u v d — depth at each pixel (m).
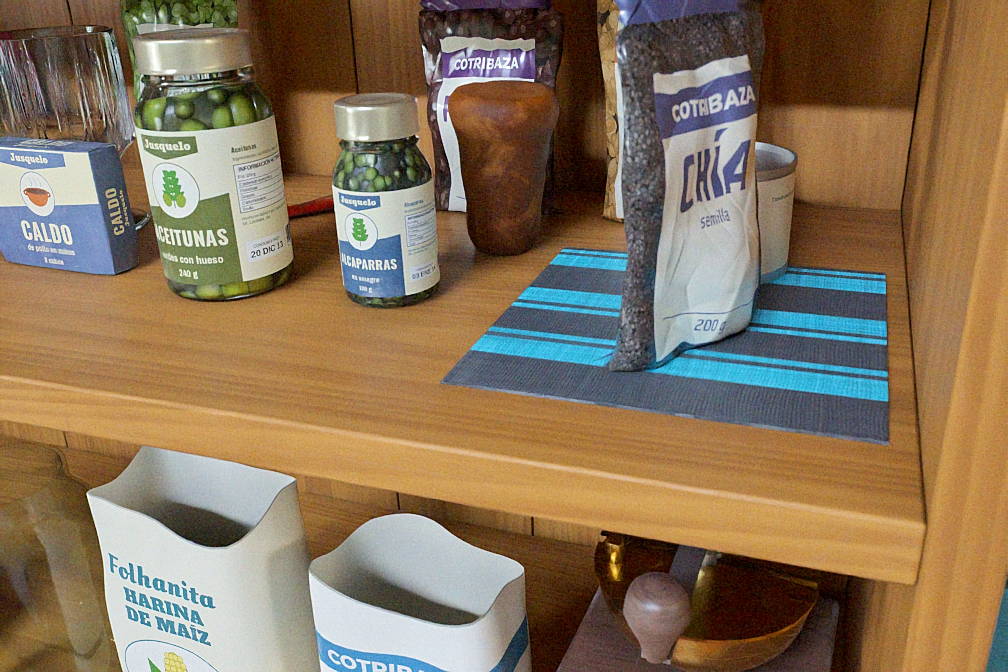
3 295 0.489
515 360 0.391
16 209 0.516
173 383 0.385
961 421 0.263
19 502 0.849
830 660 0.481
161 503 0.577
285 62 0.681
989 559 0.276
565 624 0.677
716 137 0.363
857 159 0.572
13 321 0.455
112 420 0.385
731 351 0.392
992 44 0.261
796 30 0.555
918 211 0.449
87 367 0.403
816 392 0.356
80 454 0.925
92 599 0.721
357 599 0.531
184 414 0.369
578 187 0.641
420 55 0.643
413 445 0.335
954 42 0.369
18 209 0.516
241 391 0.377
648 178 0.339
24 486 0.874
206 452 0.373
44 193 0.503
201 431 0.370
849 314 0.424
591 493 0.316
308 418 0.354
